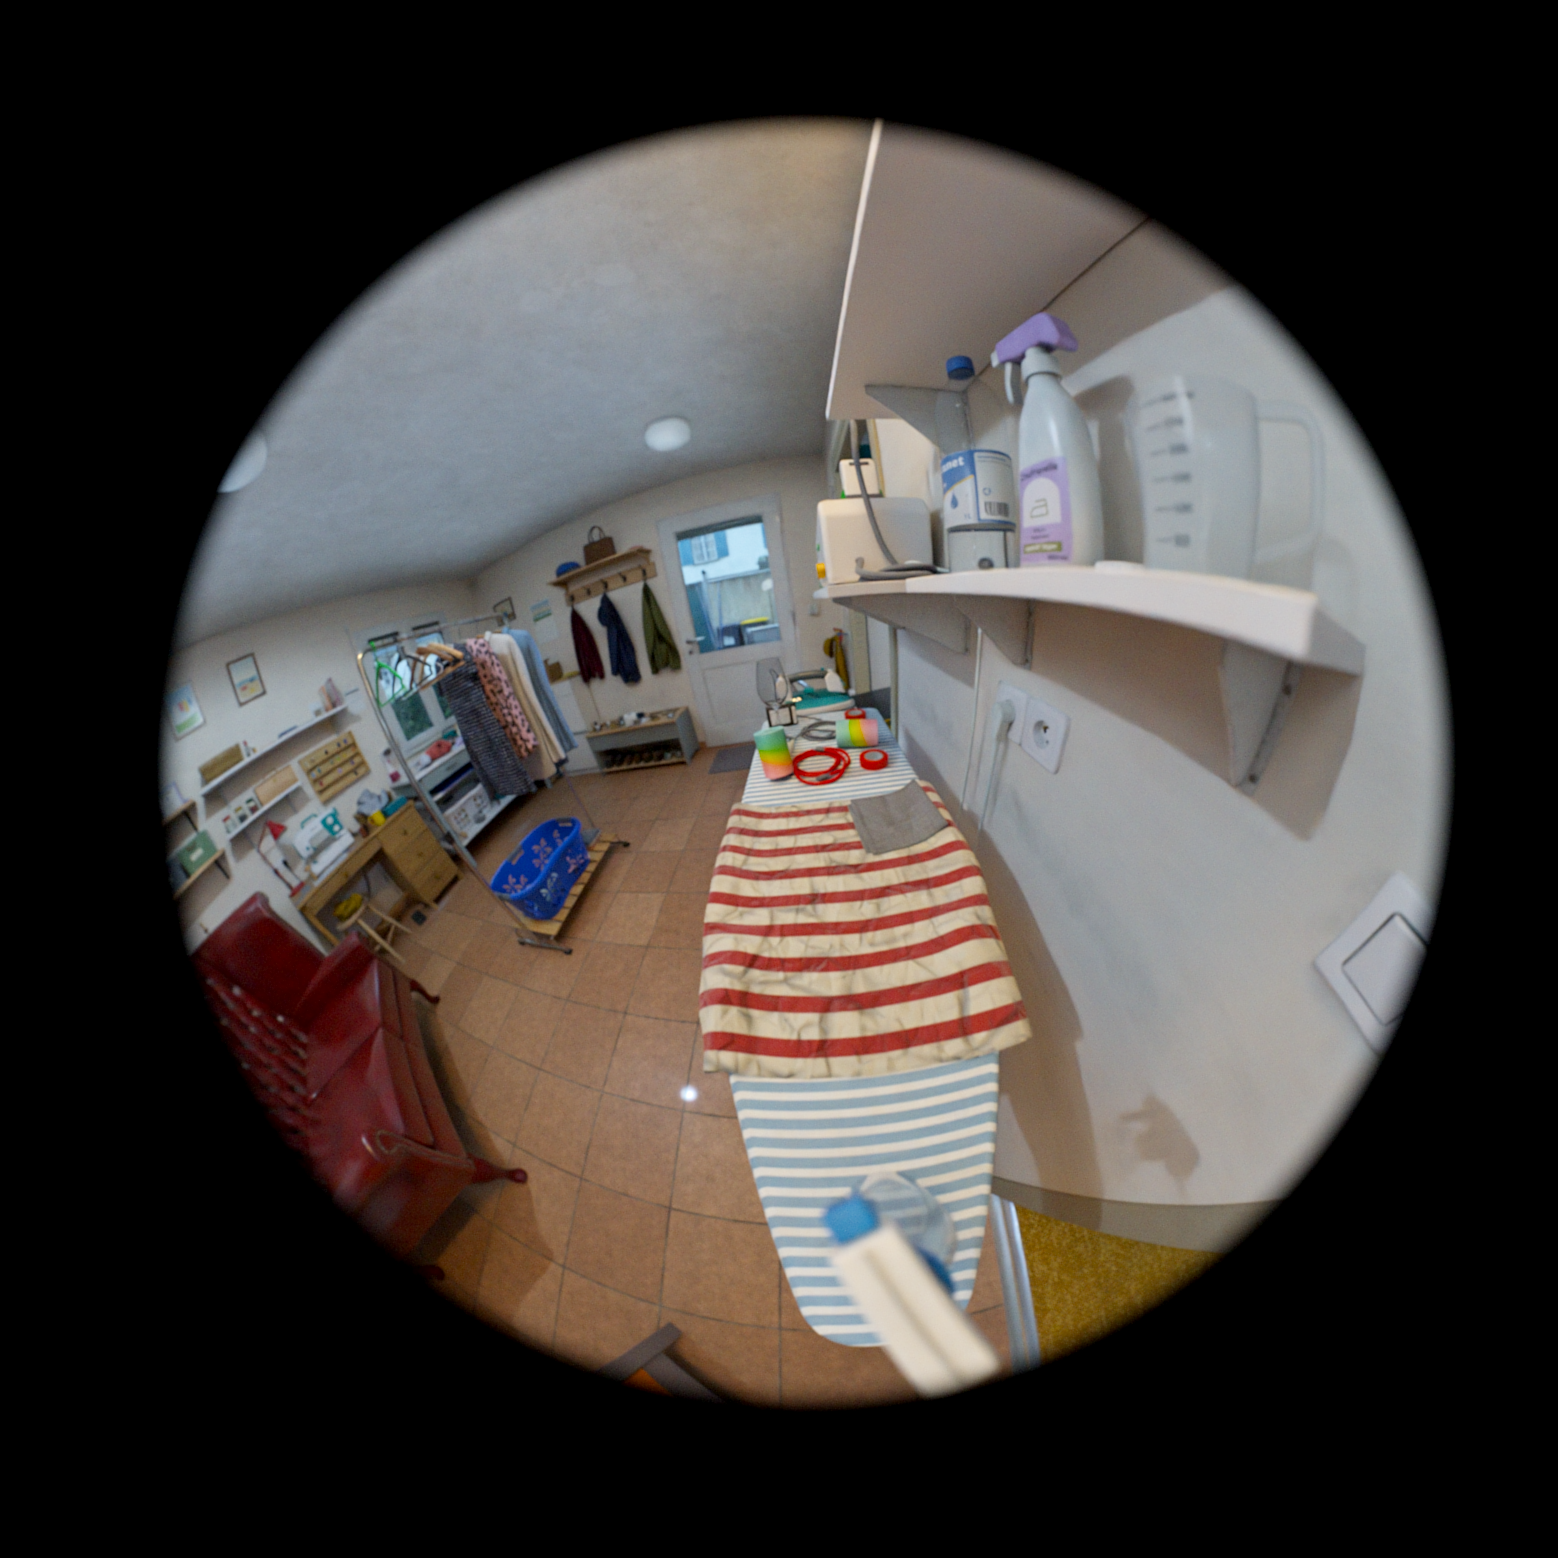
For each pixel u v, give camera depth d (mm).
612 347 476
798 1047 246
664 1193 394
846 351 215
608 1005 969
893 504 509
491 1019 800
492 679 972
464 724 981
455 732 1971
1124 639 210
